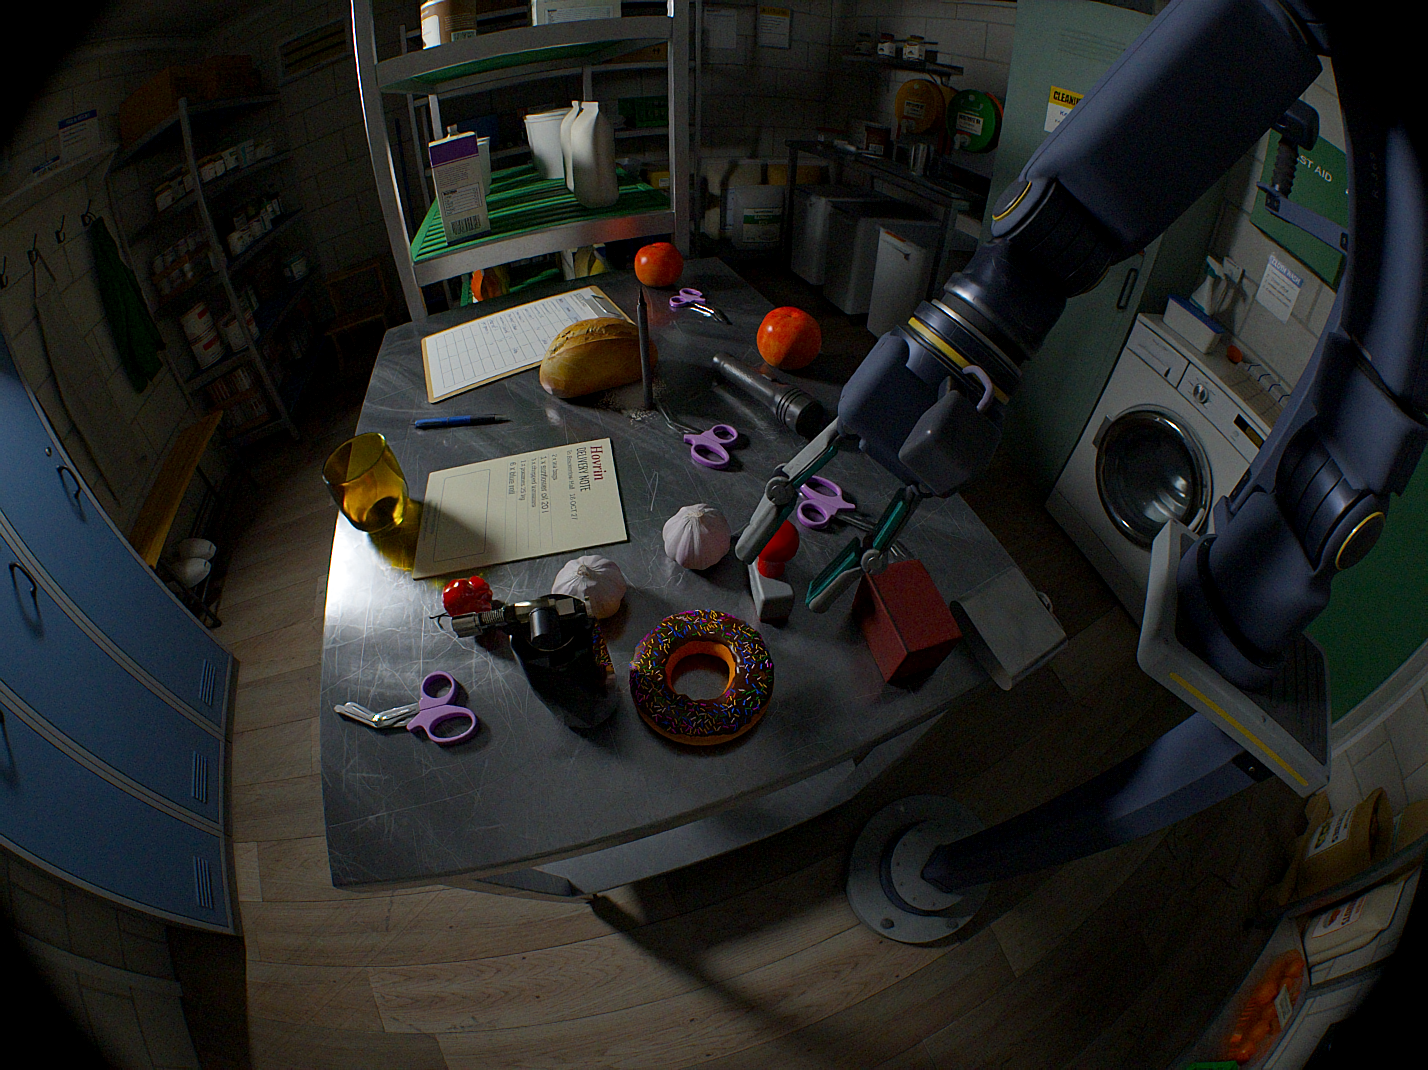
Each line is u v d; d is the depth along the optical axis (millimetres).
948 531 484
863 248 2172
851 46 2185
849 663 394
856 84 2343
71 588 496
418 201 2344
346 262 2389
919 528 486
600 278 878
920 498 259
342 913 802
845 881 945
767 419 591
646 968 827
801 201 2402
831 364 677
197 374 1535
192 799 741
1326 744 162
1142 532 1240
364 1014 631
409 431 586
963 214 2135
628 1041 705
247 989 548
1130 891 809
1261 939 504
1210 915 663
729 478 527
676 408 603
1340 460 128
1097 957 712
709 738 332
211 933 616
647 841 824
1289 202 205
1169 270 1030
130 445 1044
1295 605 169
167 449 1325
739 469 535
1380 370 76
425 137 2044
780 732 358
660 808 320
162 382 1278
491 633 406
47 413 561
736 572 451
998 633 380
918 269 1880
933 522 491
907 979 783
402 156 2055
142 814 525
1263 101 54
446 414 606
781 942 869
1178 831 881
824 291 2578
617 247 2358
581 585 389
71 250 506
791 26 2187
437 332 766
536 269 1698
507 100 2107
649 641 374
